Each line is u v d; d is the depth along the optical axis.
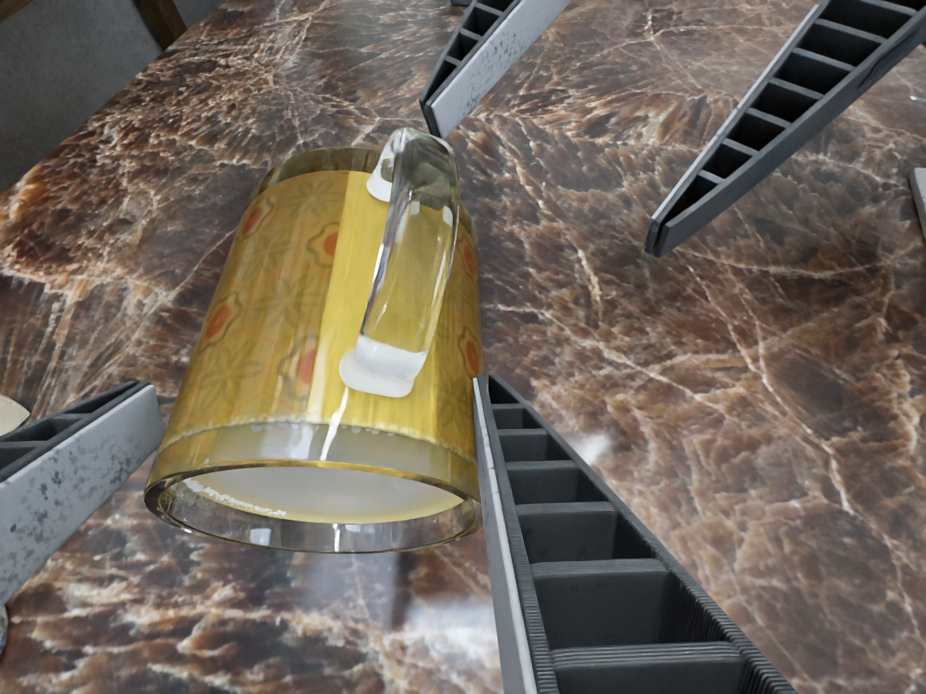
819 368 0.295
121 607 0.249
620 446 0.277
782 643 0.223
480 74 0.161
